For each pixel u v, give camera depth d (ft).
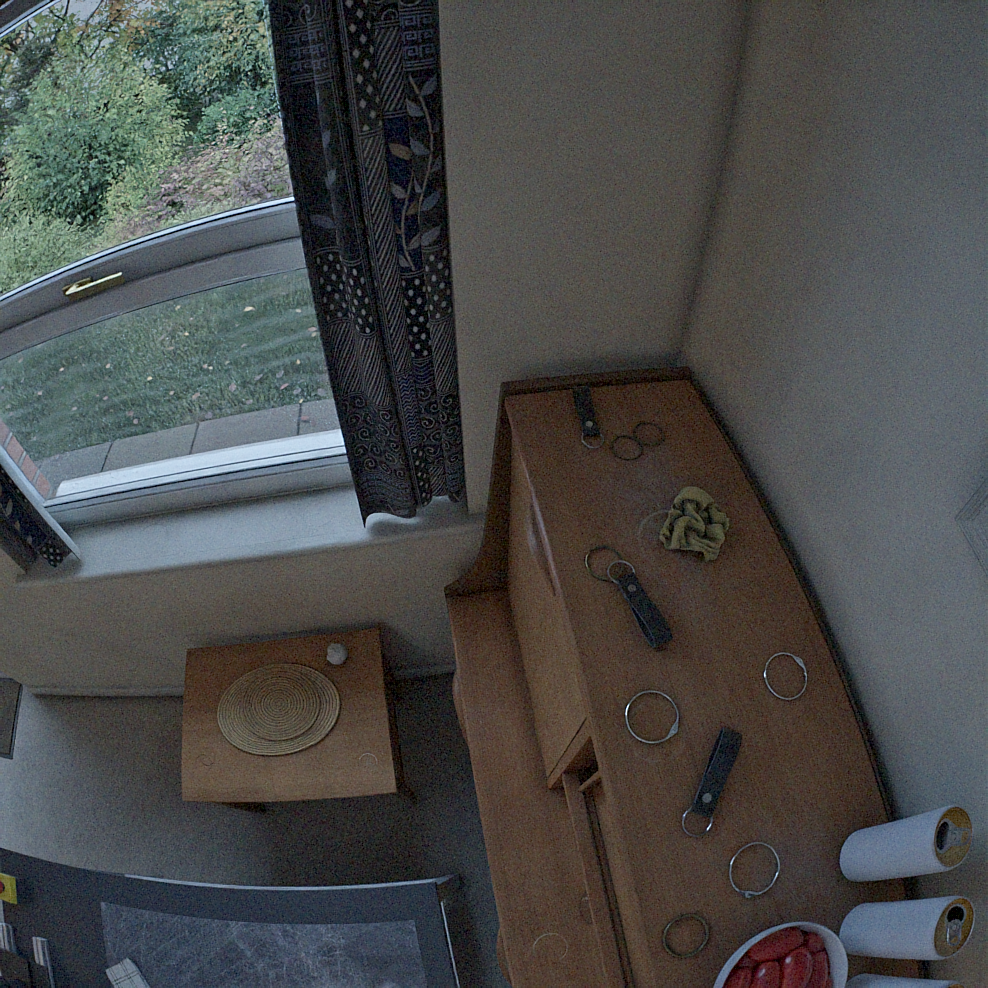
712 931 1.086
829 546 1.727
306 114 1.712
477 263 2.189
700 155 1.860
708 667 1.627
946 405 1.083
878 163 1.070
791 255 1.645
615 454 2.206
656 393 2.462
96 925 2.023
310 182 1.954
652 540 1.947
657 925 1.122
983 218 0.772
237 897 2.372
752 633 1.693
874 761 1.350
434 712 5.556
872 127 1.027
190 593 3.847
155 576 3.590
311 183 1.959
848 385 1.506
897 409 1.291
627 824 1.329
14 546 3.071
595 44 1.455
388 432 2.936
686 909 1.143
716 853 1.243
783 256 1.694
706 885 1.183
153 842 4.350
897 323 1.214
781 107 1.390
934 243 0.975
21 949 1.664
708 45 1.444
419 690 5.716
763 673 1.598
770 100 1.430
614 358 2.741
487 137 1.737
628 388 2.482
